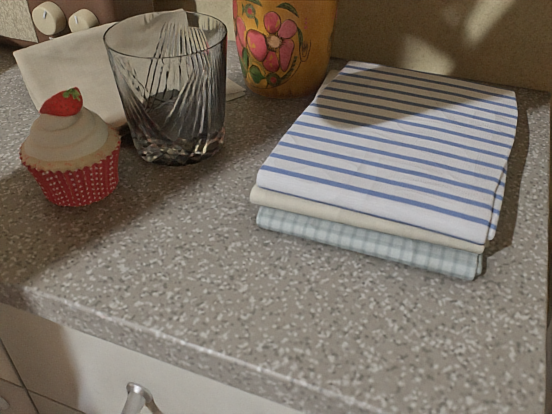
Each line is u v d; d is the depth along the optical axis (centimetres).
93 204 39.4
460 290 33.0
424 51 55.6
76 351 39.3
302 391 28.4
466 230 31.8
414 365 28.9
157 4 64.1
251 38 48.2
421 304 32.1
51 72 51.8
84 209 39.0
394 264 34.7
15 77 55.3
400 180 35.0
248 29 47.8
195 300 32.4
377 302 32.3
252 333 30.5
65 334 38.3
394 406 27.1
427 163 36.4
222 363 29.7
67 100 36.3
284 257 35.2
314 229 35.7
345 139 38.8
